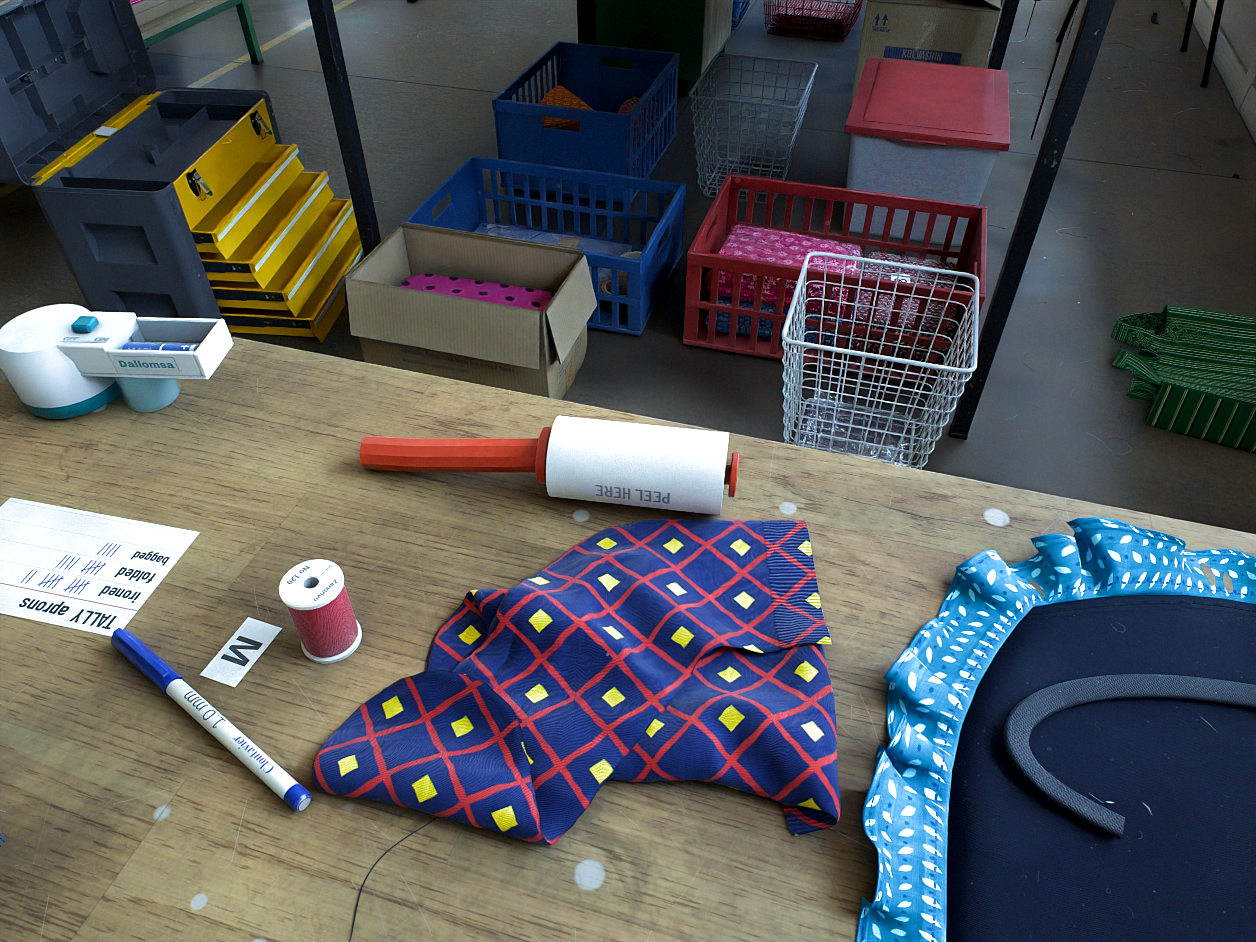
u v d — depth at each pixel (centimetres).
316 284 209.3
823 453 56.3
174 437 57.5
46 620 46.7
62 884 36.8
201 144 205.4
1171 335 196.4
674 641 44.0
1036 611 46.8
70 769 40.5
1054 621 46.4
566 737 40.3
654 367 197.3
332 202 229.6
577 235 237.3
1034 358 199.5
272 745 41.4
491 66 338.5
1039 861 37.3
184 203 184.3
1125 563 48.2
